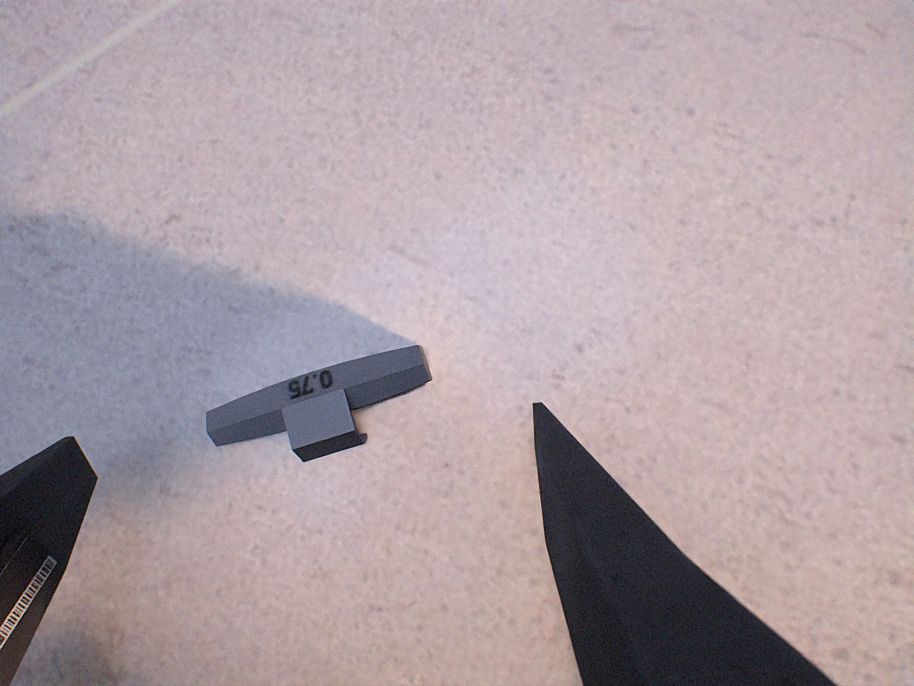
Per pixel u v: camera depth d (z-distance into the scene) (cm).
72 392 12.5
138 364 12.4
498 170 12.0
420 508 11.6
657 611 5.9
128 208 12.7
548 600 11.3
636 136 11.8
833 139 11.4
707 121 11.6
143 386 12.4
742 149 11.5
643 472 11.3
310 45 12.6
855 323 11.1
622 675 6.1
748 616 5.8
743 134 11.6
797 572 10.9
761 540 11.0
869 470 10.9
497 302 11.8
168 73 12.8
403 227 12.1
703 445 11.2
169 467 12.2
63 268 12.7
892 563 10.8
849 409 11.0
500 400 11.6
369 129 12.3
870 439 10.9
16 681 12.2
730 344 11.3
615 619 6.0
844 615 10.8
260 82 12.6
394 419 11.8
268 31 12.7
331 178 12.3
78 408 12.5
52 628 12.2
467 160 12.0
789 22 11.6
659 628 5.8
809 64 11.5
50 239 12.8
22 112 13.1
